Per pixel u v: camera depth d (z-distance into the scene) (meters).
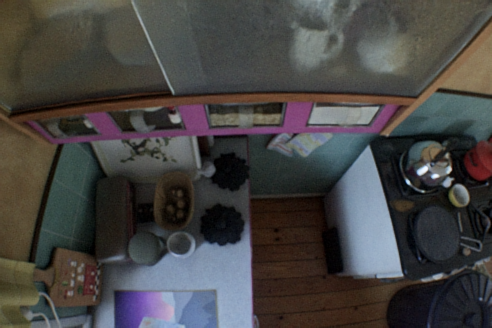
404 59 0.284
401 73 0.313
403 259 0.744
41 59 0.276
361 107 0.438
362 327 1.302
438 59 0.274
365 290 1.408
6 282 0.345
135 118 0.517
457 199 0.817
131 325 0.687
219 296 0.734
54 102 0.381
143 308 0.714
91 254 0.781
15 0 0.181
